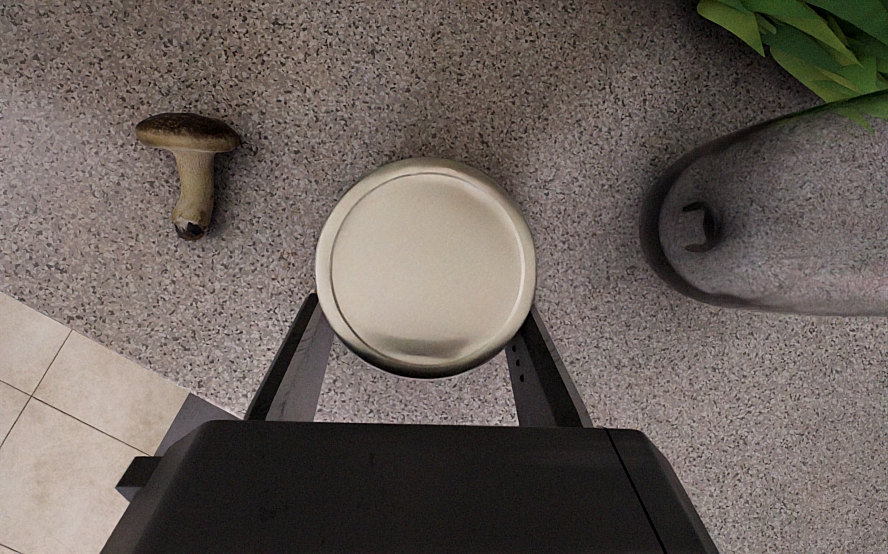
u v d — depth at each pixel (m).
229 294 0.186
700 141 0.203
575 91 0.195
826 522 0.225
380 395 0.195
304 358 0.099
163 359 0.185
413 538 0.056
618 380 0.207
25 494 0.937
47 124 0.174
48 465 0.938
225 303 0.186
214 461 0.062
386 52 0.185
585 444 0.071
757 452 0.218
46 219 0.176
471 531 0.057
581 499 0.063
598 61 0.195
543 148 0.195
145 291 0.182
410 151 0.189
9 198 0.174
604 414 0.208
